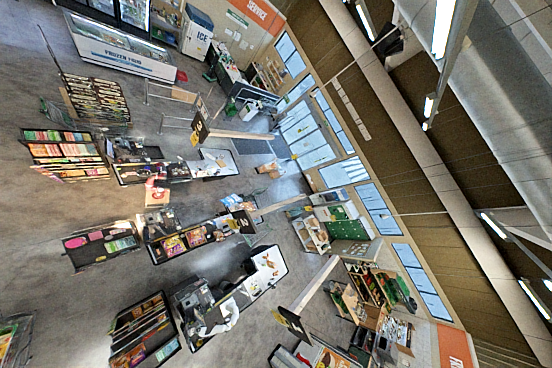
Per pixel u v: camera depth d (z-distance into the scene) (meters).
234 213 2.275
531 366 4.278
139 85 4.553
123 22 4.685
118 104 3.160
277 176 6.677
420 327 5.964
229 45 6.803
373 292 6.760
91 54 3.770
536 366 4.243
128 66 4.279
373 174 5.944
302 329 1.964
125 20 4.651
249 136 3.253
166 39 5.592
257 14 5.939
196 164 3.863
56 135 2.205
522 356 4.507
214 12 5.519
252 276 3.659
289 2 5.915
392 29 2.631
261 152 6.826
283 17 6.333
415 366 4.923
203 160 4.026
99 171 3.032
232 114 5.946
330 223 7.401
